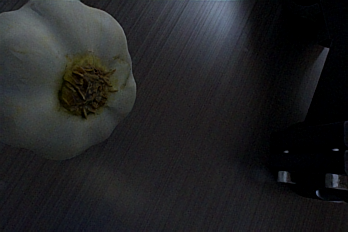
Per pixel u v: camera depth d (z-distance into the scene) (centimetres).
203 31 12.5
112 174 10.1
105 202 9.8
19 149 9.2
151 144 10.8
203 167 11.3
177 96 11.5
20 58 6.1
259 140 12.5
